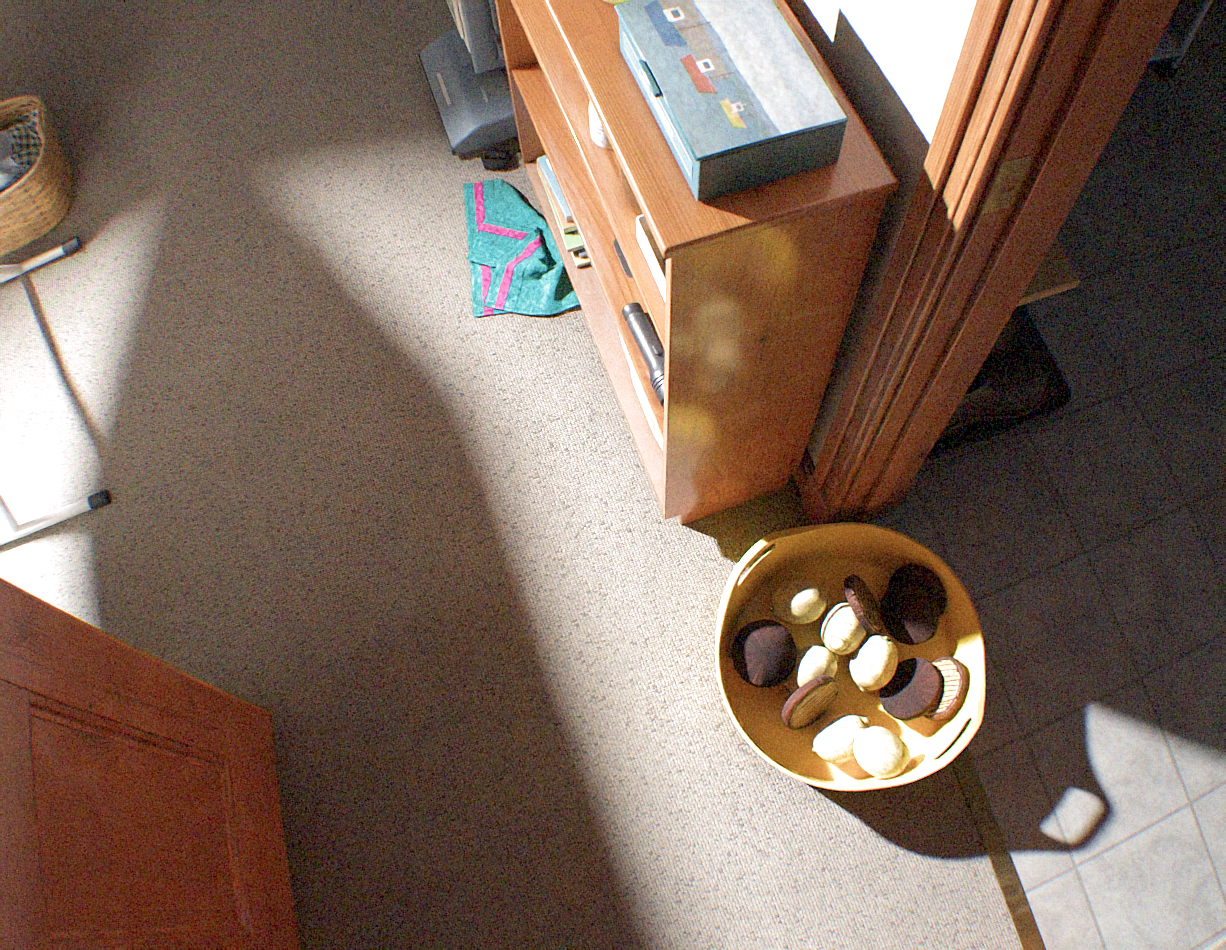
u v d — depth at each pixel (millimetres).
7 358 1994
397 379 1939
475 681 1735
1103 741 1656
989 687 1702
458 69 2112
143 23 2337
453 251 2035
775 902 1589
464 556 1813
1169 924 1530
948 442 1826
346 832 1646
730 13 994
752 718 1695
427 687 1733
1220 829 1583
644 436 1790
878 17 954
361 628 1772
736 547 1805
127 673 1186
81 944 908
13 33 2374
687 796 1657
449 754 1691
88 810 1024
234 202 2105
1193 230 2024
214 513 1854
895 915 1571
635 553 1807
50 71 2301
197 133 2183
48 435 1924
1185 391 1887
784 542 1672
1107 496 1816
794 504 1830
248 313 2003
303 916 1593
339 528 1837
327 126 2168
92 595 1802
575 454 1875
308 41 2269
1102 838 1596
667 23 990
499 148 2097
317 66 2237
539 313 1968
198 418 1924
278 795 1650
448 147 2131
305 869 1623
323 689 1734
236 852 1413
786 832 1630
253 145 2160
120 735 1144
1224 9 2283
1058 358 1919
